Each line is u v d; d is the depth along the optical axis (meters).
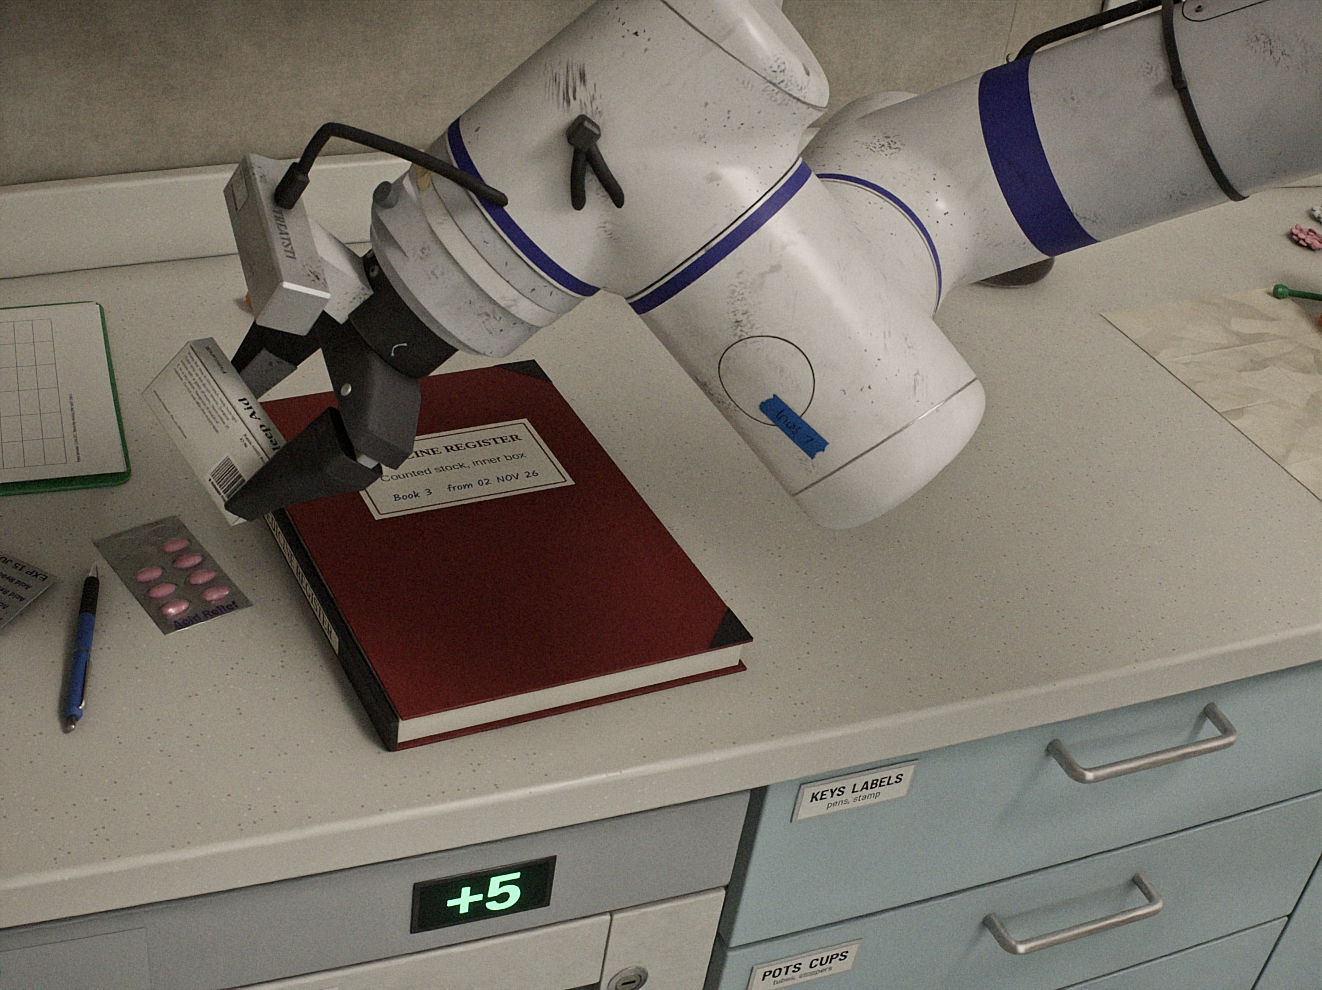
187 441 0.895
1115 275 1.570
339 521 1.107
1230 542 1.267
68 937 0.933
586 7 1.404
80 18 1.244
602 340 1.359
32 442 1.157
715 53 0.756
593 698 1.046
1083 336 1.472
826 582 1.166
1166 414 1.394
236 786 0.954
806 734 1.051
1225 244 1.660
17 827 0.905
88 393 1.209
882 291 0.812
